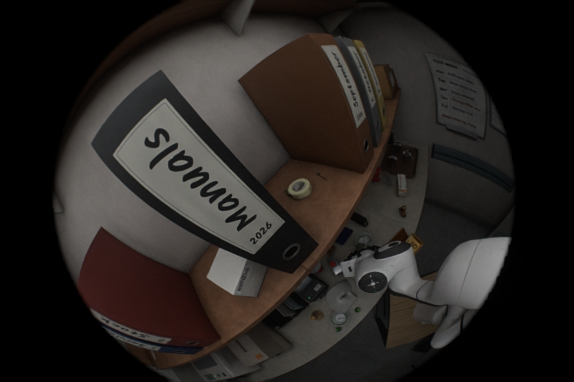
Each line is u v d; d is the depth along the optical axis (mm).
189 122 75
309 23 284
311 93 208
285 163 482
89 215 108
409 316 270
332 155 326
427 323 150
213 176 100
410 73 424
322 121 255
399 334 222
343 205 276
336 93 178
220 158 100
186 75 199
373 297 450
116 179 172
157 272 228
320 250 238
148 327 64
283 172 452
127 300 77
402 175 717
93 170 110
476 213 532
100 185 136
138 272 168
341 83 163
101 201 143
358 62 179
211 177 100
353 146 256
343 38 130
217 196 108
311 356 321
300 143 371
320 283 558
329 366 490
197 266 350
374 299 440
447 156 653
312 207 311
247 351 294
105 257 98
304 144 363
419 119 685
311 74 169
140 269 182
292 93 233
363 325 778
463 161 510
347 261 396
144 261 217
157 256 280
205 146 89
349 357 516
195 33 123
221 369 184
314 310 535
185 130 76
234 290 185
